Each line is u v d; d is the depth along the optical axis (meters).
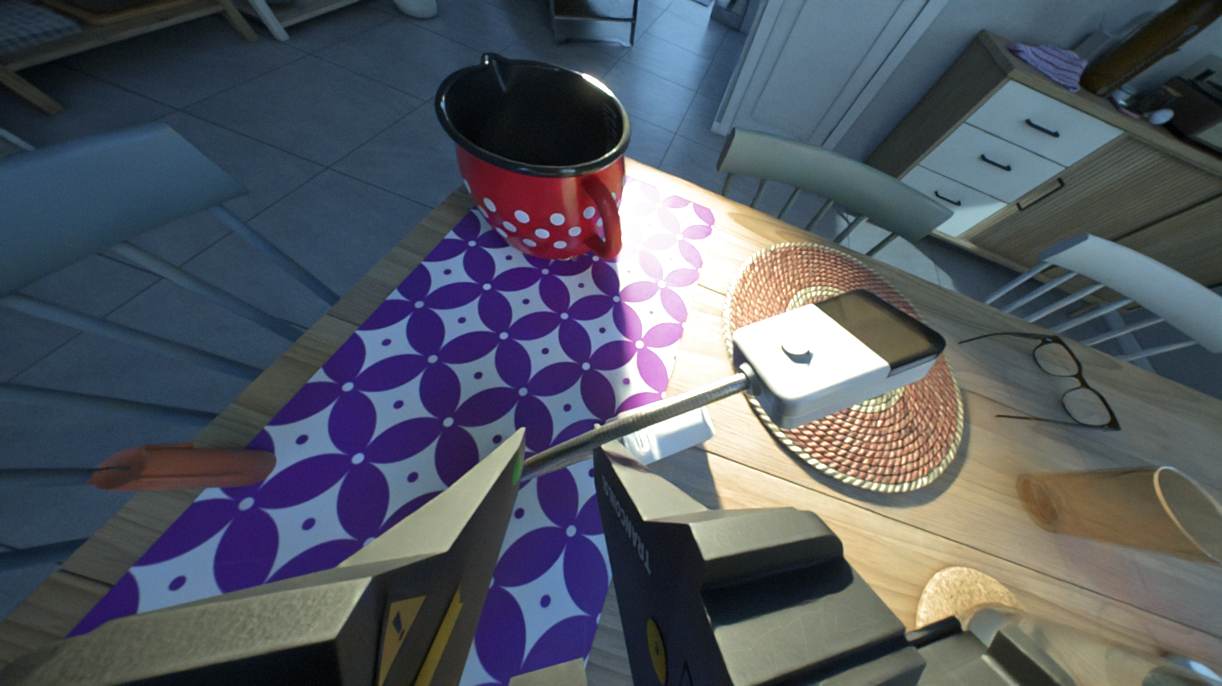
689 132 1.843
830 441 0.291
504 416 0.242
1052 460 0.348
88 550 0.167
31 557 0.241
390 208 1.147
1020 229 1.501
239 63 1.306
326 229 1.053
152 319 0.827
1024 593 0.271
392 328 0.254
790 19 1.402
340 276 0.990
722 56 2.465
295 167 1.137
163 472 0.146
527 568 0.203
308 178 1.128
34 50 0.976
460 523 0.060
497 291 0.290
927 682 0.051
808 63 1.512
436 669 0.053
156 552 0.171
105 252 0.874
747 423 0.286
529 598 0.197
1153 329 1.734
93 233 0.238
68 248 0.231
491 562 0.077
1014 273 1.932
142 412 0.287
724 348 0.319
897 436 0.310
